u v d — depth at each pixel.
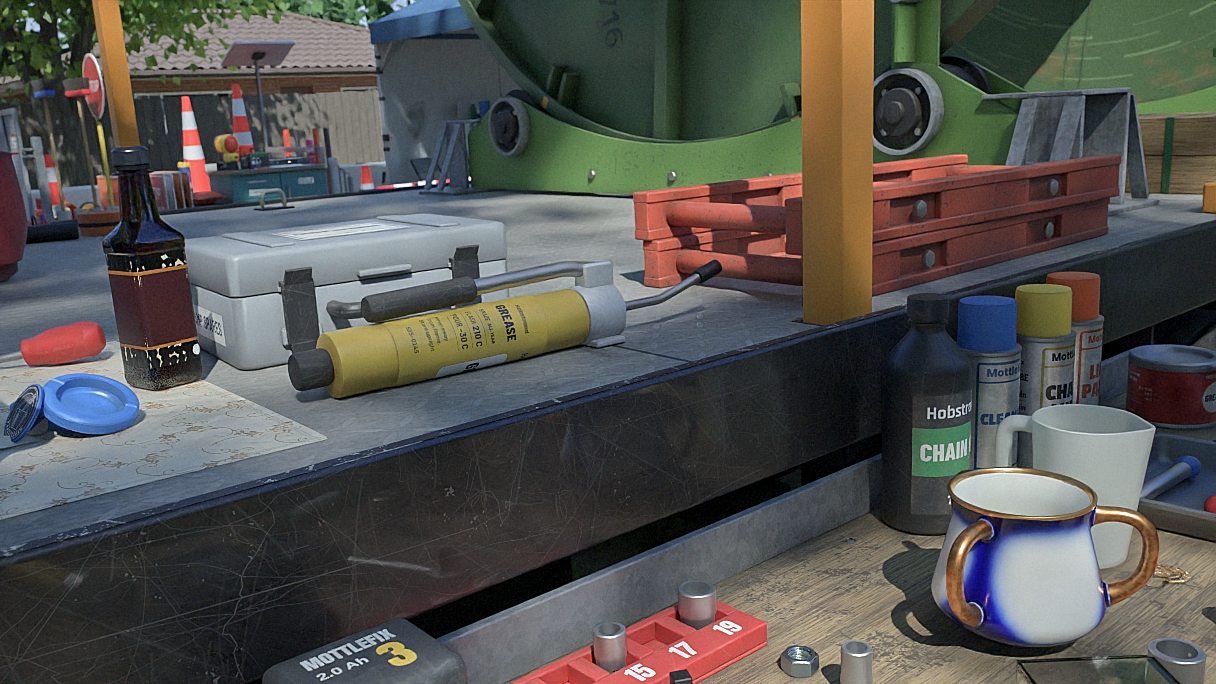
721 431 0.885
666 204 1.300
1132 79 3.672
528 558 0.766
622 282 1.361
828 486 0.976
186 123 8.749
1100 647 0.759
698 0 2.440
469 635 0.725
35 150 7.166
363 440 0.745
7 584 0.539
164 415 0.835
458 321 0.902
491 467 0.732
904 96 1.915
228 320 0.972
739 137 2.285
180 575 0.598
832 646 0.780
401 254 1.043
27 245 2.243
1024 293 1.056
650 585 0.837
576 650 0.794
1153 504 0.937
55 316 1.331
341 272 1.008
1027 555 0.723
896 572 0.895
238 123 9.011
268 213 2.743
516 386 0.870
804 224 1.038
